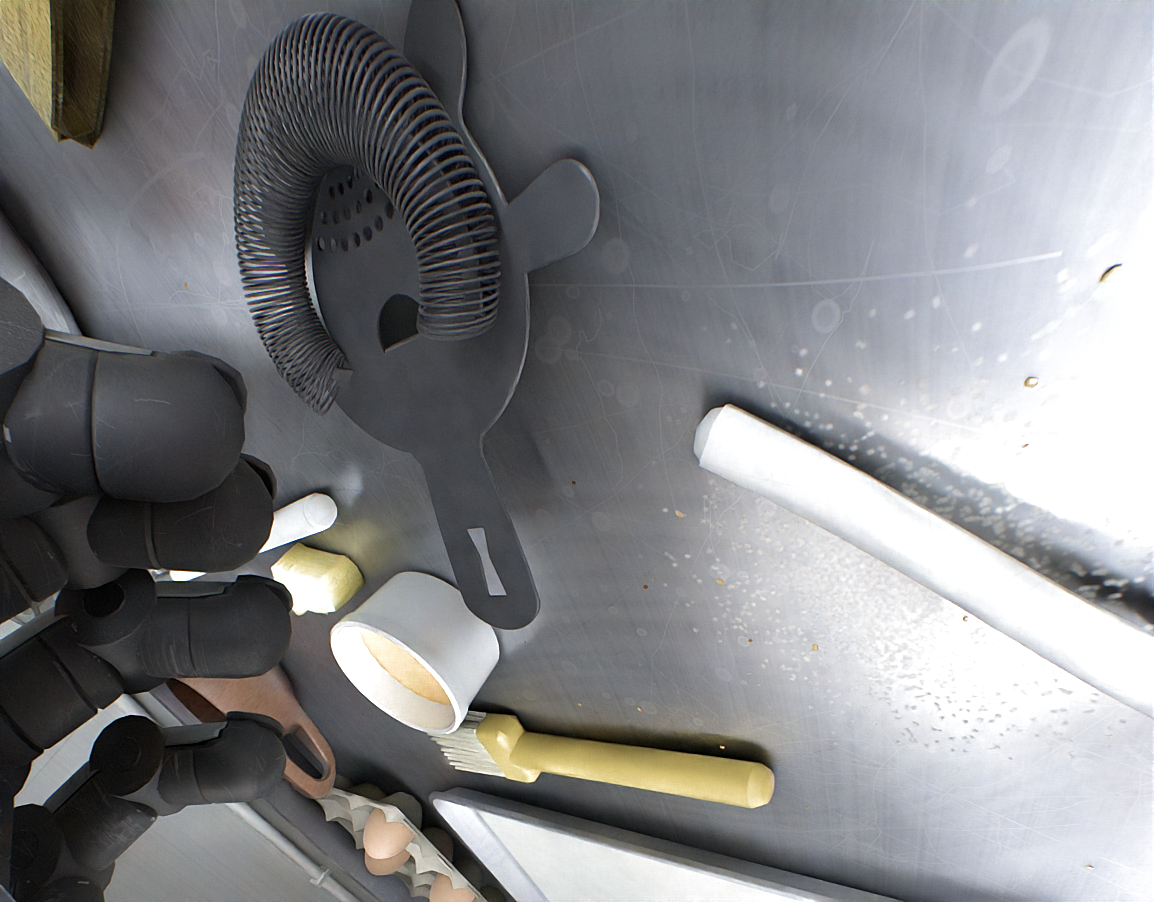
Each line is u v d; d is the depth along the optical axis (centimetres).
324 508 25.1
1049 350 9.6
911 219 9.3
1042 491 11.3
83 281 21.5
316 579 28.2
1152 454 10.0
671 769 26.2
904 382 11.2
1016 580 11.6
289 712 45.5
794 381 12.4
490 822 47.9
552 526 20.6
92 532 10.5
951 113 8.4
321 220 14.3
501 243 12.2
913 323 10.3
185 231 17.2
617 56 9.6
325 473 24.4
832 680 19.2
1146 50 7.6
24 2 13.0
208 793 14.8
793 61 8.7
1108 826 16.7
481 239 13.3
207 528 11.0
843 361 11.5
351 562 28.8
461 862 59.5
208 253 17.5
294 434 23.2
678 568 19.1
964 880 22.8
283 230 13.7
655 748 28.2
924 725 18.2
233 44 12.6
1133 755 14.5
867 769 21.4
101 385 7.5
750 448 13.1
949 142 8.5
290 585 29.7
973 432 11.2
